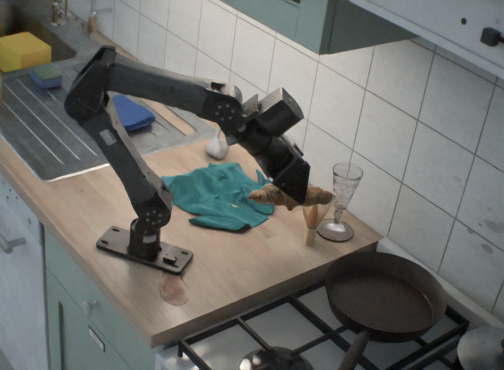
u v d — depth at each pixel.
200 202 1.747
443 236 1.581
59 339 1.870
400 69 1.558
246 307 1.517
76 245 1.564
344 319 1.435
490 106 1.406
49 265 1.784
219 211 1.697
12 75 2.180
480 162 1.458
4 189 1.880
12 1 2.675
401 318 1.488
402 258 1.589
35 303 1.928
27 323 2.031
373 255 1.594
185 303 1.460
